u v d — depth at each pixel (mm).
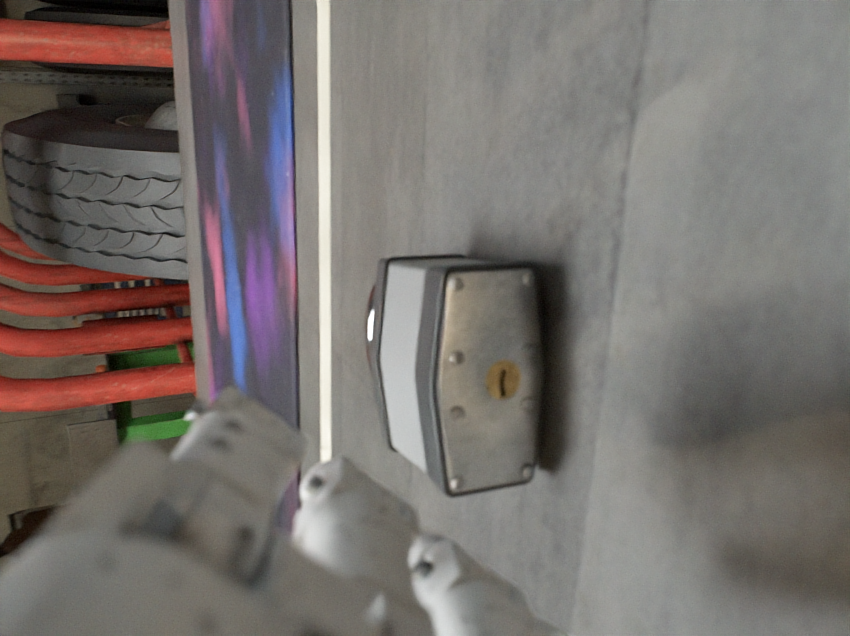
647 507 148
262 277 465
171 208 1295
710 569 134
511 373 172
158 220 1293
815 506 112
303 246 372
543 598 189
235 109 488
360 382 310
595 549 166
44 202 1369
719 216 123
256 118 433
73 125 1396
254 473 78
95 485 52
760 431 120
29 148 1362
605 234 151
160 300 1741
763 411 119
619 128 144
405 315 182
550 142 165
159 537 57
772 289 115
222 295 626
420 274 175
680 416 137
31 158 1363
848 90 101
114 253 1351
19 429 4620
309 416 397
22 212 1442
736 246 121
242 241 515
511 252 186
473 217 203
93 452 1802
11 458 4658
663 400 140
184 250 1311
